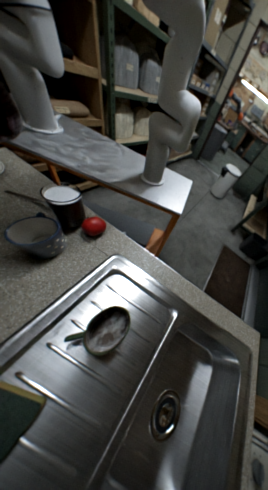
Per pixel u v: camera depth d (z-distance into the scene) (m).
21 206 0.388
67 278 0.348
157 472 0.330
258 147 4.580
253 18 1.706
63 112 0.877
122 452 0.323
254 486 0.423
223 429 0.348
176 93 0.429
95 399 0.270
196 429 0.396
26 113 0.509
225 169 2.141
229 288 1.549
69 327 0.306
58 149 0.551
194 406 0.421
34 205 0.404
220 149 4.413
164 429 0.370
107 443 0.247
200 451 0.355
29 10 0.346
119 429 0.260
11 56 0.412
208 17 1.206
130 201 1.596
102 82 0.938
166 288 0.442
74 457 0.229
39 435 0.226
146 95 1.216
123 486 0.301
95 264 0.392
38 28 0.371
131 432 0.344
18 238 0.311
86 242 0.413
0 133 0.186
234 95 3.139
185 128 0.483
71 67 0.763
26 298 0.298
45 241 0.302
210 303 0.486
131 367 0.315
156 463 0.336
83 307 0.334
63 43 0.781
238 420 0.345
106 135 1.253
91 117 1.055
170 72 0.397
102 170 0.596
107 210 1.080
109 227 0.471
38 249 0.308
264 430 0.775
